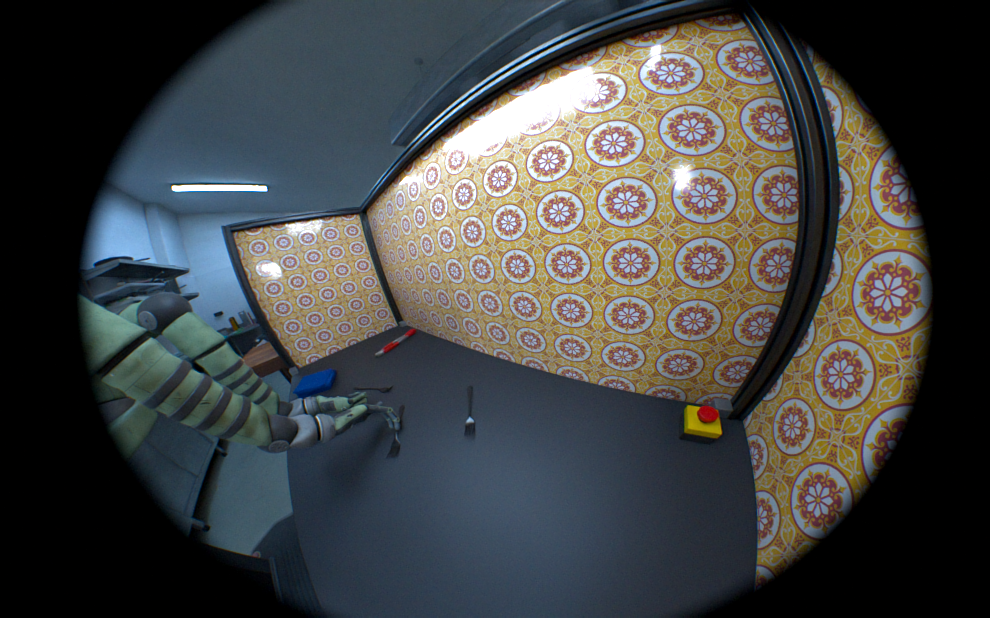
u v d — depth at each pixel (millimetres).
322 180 1699
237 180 967
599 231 320
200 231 1124
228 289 1634
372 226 940
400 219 714
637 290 321
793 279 134
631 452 253
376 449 319
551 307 459
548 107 245
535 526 156
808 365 105
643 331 342
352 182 1974
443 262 645
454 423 405
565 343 478
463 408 455
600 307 382
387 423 405
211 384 96
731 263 202
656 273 288
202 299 1269
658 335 324
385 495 208
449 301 726
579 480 226
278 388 1406
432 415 435
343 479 225
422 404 480
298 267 715
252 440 112
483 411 438
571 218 340
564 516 166
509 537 141
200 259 1206
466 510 191
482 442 343
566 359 498
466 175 432
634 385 397
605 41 110
